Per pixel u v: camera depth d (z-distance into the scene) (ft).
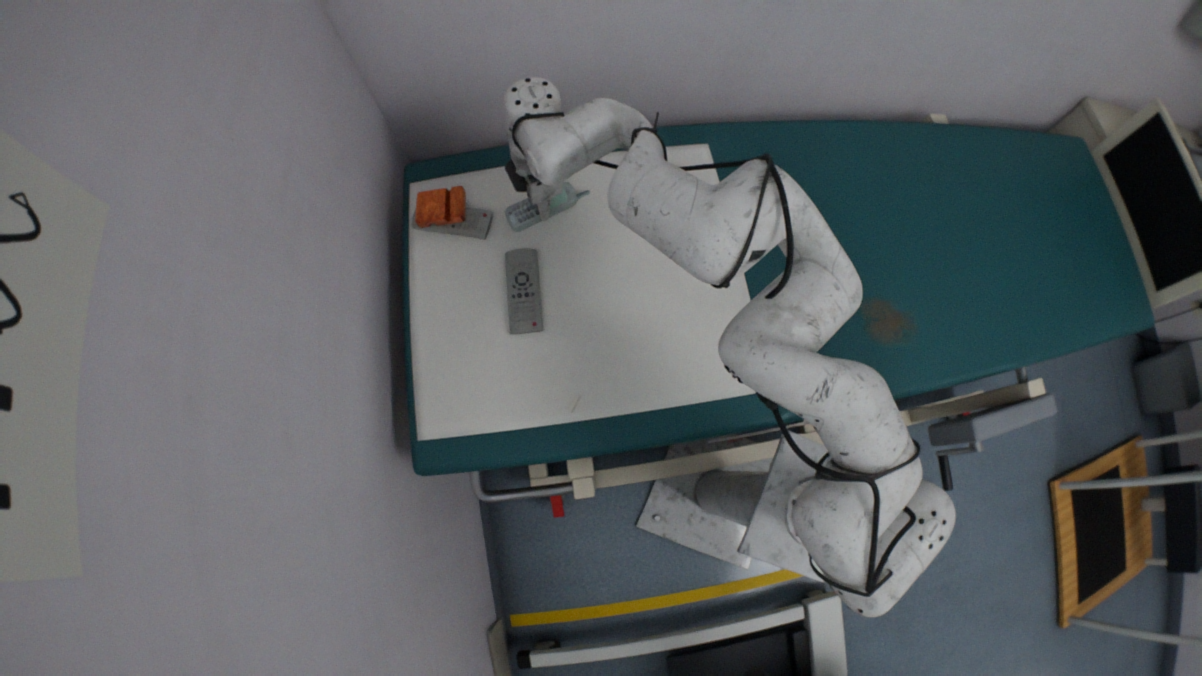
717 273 1.444
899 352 2.707
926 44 2.907
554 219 2.916
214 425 1.267
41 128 0.616
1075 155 3.187
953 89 3.417
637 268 2.835
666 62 3.106
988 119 3.832
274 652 1.256
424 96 3.065
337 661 1.608
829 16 2.706
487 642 3.783
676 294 2.795
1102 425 4.953
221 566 1.146
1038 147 3.178
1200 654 2.892
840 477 1.363
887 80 3.349
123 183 0.929
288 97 1.853
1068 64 2.869
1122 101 3.221
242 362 1.467
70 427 0.711
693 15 2.698
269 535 1.432
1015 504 4.742
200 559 1.065
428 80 2.927
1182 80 2.567
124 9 0.811
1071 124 3.585
